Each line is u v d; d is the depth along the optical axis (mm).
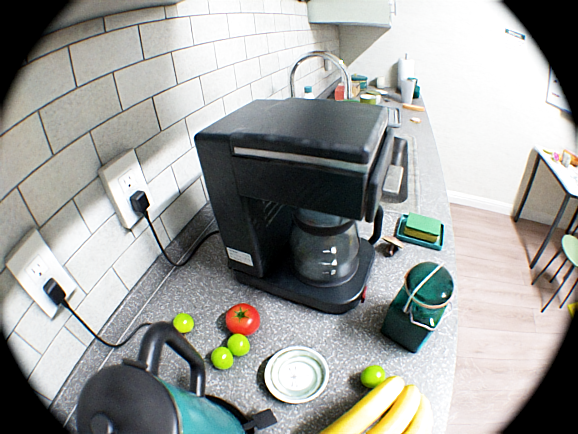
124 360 197
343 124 313
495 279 1417
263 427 284
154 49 404
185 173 583
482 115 1558
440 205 670
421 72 1596
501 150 1628
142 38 368
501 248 1610
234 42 629
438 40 1383
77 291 347
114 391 166
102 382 172
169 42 431
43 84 226
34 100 221
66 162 304
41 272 262
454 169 1931
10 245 222
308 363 387
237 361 407
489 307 1272
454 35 1299
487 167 1773
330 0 966
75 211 336
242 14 620
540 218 1710
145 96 424
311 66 1223
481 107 1526
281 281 486
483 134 1640
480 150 1726
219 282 545
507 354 997
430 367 352
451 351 364
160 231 538
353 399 337
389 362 376
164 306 501
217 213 427
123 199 408
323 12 1019
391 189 330
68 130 294
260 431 308
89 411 144
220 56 594
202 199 660
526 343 994
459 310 1316
